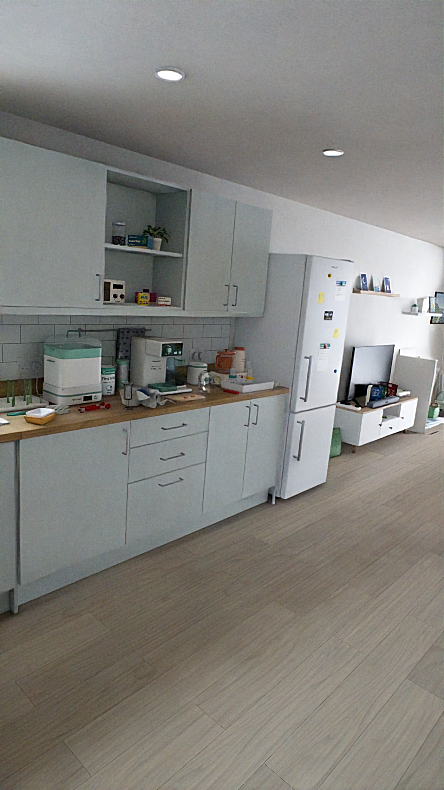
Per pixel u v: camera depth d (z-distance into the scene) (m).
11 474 2.197
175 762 1.706
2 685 1.963
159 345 2.952
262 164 3.062
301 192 3.827
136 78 1.902
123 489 2.685
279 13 1.375
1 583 2.269
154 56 1.702
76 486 2.459
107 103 2.203
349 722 1.922
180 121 2.368
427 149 2.493
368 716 1.957
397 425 5.775
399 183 3.270
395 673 2.193
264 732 1.849
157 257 3.218
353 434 5.150
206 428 3.077
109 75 1.894
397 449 5.475
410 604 2.700
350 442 5.183
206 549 3.092
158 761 1.705
